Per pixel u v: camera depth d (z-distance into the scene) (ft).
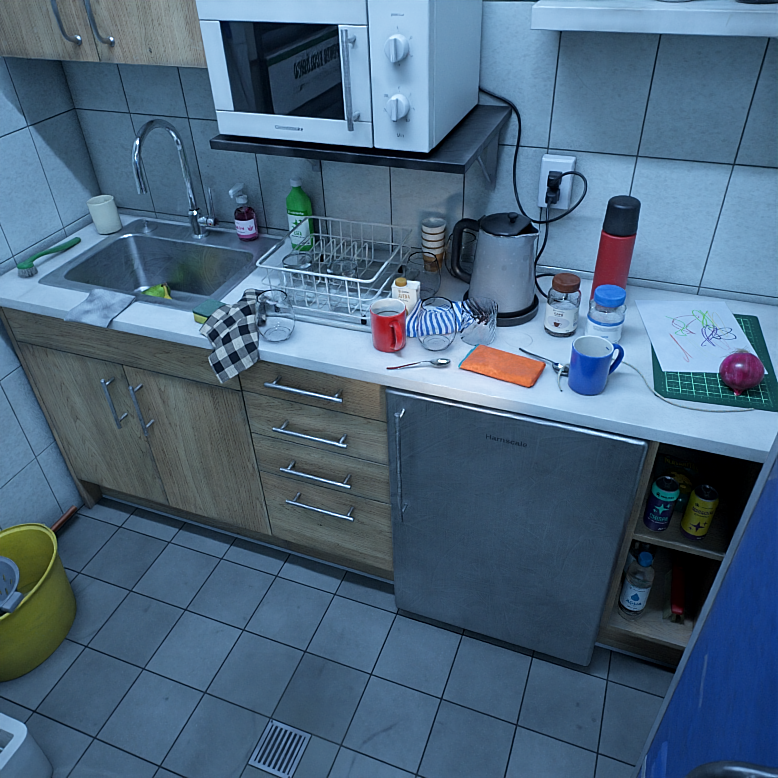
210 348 5.181
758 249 5.040
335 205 6.133
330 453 5.598
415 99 3.981
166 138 6.371
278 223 6.479
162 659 6.181
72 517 7.606
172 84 6.011
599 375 4.317
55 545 6.160
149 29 4.768
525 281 4.995
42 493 7.135
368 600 6.608
